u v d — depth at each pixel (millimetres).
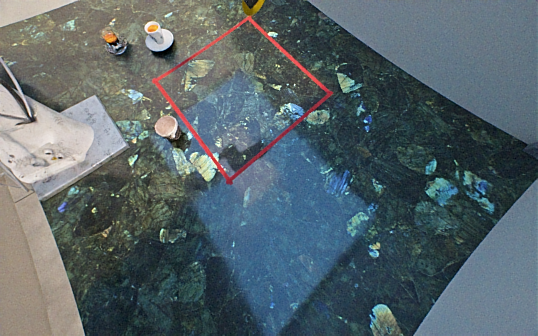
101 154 712
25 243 1441
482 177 644
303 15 949
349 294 546
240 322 535
